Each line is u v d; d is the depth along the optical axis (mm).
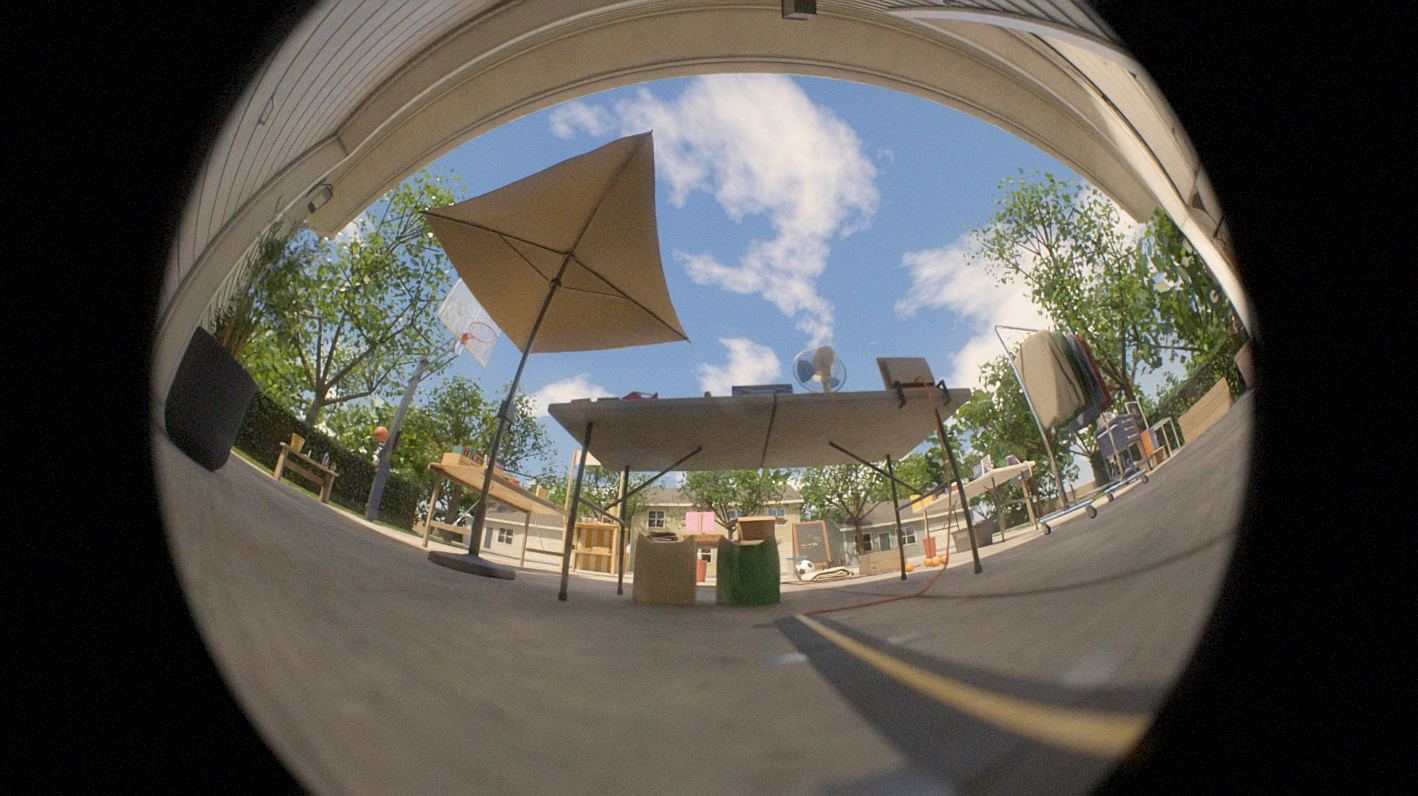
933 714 110
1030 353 1539
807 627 519
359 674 82
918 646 281
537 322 2007
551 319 2886
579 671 270
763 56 1427
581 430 1334
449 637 253
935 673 172
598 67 1471
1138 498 459
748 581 1168
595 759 108
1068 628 120
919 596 681
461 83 1237
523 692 181
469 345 3954
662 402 1161
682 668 324
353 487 3911
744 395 1146
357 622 156
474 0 370
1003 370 8402
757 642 466
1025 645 147
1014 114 1160
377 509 2779
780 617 736
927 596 643
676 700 220
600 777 90
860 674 230
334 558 325
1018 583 397
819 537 4245
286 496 714
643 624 638
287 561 155
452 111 1461
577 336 2932
